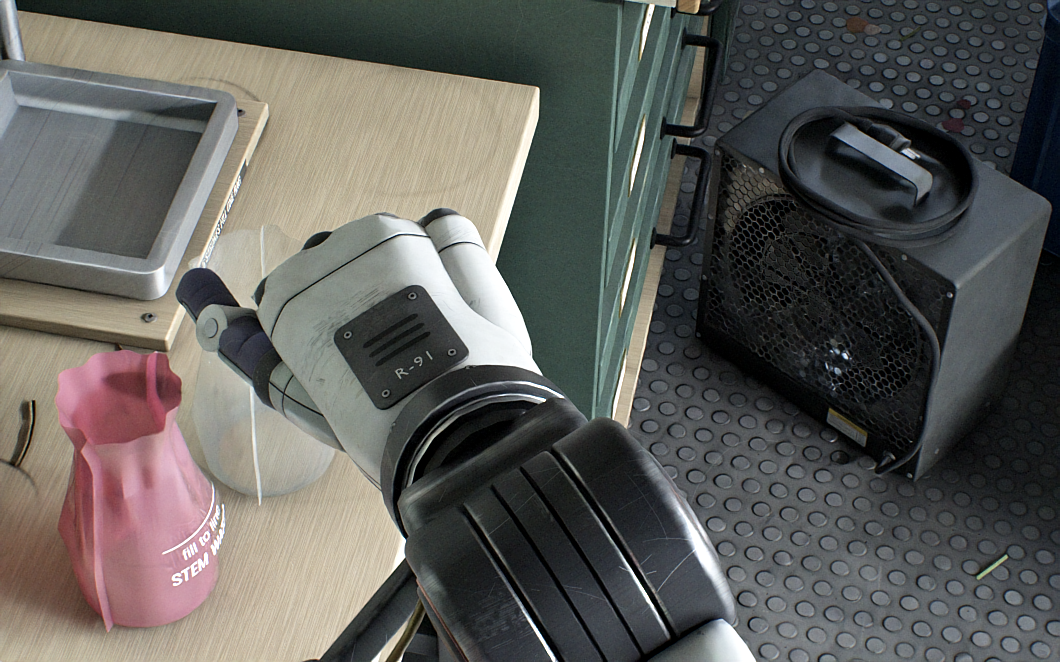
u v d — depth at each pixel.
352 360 0.695
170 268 1.318
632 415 2.340
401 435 0.653
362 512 1.230
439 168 1.425
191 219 1.346
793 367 2.335
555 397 0.661
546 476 0.593
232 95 1.410
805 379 2.326
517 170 1.438
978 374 2.248
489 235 1.384
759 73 2.730
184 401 1.283
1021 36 2.791
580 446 0.597
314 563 1.205
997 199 2.145
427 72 1.490
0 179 1.385
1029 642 2.151
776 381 2.353
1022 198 2.147
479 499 0.600
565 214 1.595
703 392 2.365
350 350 0.698
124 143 1.411
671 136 2.138
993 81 2.730
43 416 1.273
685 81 2.204
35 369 1.298
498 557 0.581
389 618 0.658
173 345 1.313
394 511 0.658
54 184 1.383
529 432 0.639
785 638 2.147
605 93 1.504
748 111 2.679
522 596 0.577
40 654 1.160
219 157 1.387
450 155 1.434
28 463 1.249
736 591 2.185
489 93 1.477
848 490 2.277
